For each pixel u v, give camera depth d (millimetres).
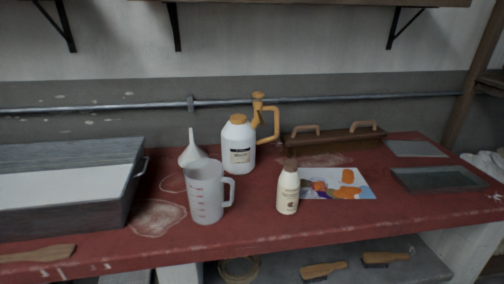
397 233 780
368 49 1075
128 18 880
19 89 923
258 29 967
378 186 905
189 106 1019
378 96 1147
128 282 942
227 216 765
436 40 1108
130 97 1001
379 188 895
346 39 1040
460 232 996
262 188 883
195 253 673
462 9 1065
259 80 1057
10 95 927
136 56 938
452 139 1311
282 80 1074
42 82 925
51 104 964
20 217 623
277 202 779
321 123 1201
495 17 1065
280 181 742
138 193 849
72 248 647
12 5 812
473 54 1170
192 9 900
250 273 987
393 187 901
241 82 1048
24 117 969
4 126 972
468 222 816
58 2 824
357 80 1132
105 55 920
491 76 1155
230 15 929
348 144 1093
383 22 1034
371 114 1225
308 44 1024
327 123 1206
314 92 1123
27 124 982
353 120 1223
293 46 1017
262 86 1071
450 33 1105
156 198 829
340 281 995
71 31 870
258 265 1018
